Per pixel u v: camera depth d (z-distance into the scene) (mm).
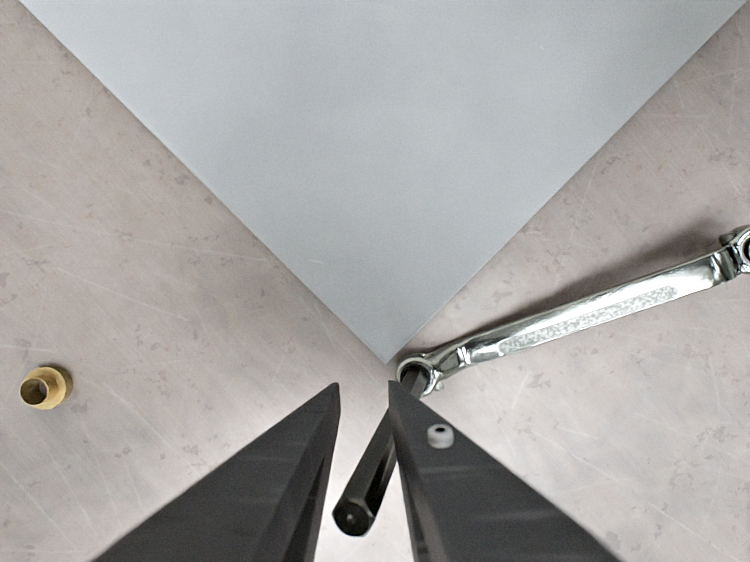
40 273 163
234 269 165
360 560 167
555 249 169
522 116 165
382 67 164
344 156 163
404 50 164
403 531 167
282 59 163
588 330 169
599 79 166
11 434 163
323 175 163
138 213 164
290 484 61
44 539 163
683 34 167
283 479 62
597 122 166
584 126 166
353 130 163
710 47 171
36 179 163
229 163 162
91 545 164
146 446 164
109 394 164
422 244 164
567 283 169
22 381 163
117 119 164
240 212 162
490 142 165
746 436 172
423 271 164
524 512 52
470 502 55
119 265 164
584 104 166
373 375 167
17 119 162
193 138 162
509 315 168
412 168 164
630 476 170
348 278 164
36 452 163
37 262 163
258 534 51
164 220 164
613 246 170
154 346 164
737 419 171
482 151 165
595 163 169
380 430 105
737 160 171
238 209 162
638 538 170
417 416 80
